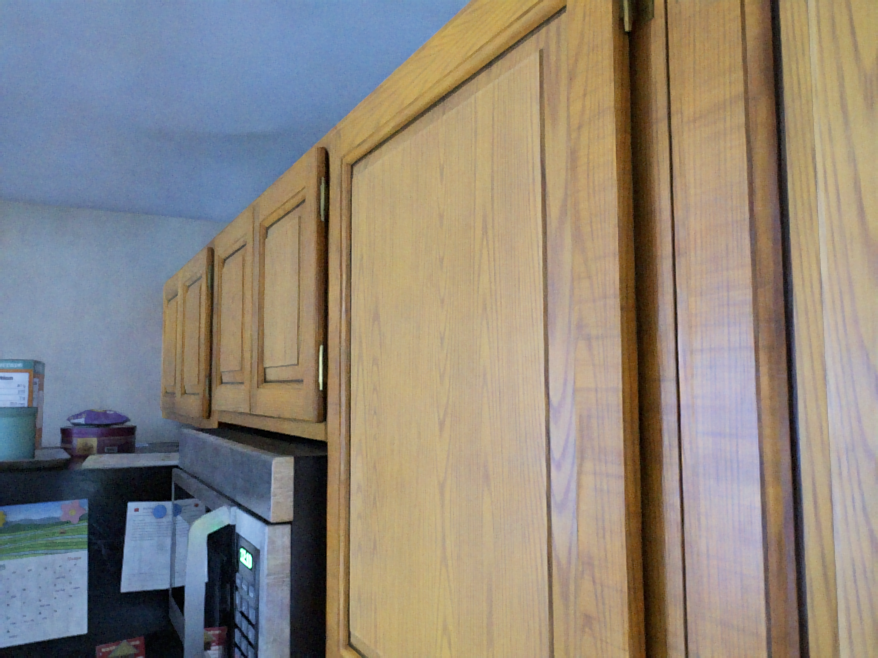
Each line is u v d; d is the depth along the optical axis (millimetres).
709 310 397
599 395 474
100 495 1582
